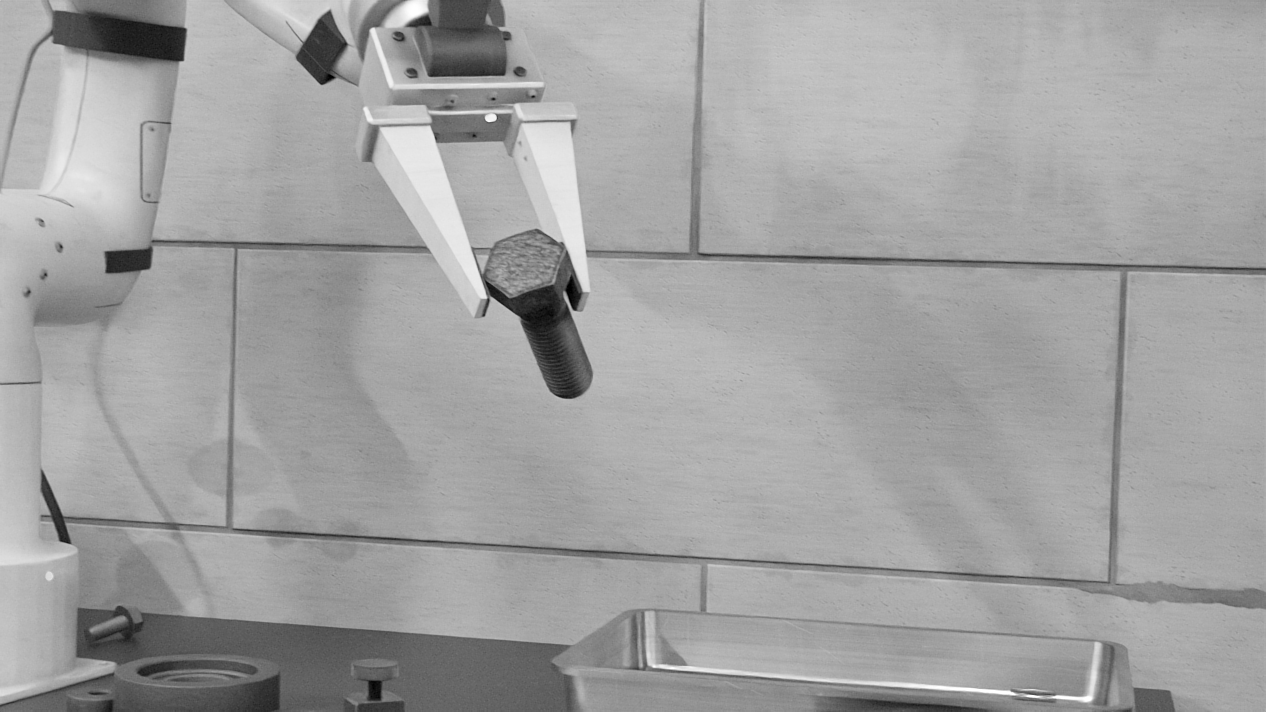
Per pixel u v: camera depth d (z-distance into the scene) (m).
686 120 1.249
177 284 1.336
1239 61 1.168
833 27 1.225
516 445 1.280
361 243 1.303
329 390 1.310
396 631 1.303
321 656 1.200
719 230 1.245
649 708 0.986
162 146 1.178
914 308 1.217
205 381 1.333
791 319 1.235
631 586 1.264
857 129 1.223
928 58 1.211
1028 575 1.204
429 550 1.296
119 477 1.350
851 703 0.961
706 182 1.246
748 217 1.240
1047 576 1.202
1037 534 1.203
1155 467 1.184
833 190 1.227
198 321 1.333
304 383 1.314
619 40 1.258
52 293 1.106
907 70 1.214
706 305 1.248
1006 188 1.201
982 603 1.211
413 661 1.193
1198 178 1.174
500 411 1.282
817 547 1.235
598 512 1.268
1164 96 1.178
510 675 1.159
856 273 1.225
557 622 1.276
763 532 1.243
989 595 1.210
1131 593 1.187
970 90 1.206
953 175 1.209
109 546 1.353
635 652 1.160
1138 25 1.181
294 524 1.318
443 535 1.293
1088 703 1.109
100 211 1.159
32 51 1.173
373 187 1.300
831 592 1.233
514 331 1.278
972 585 1.212
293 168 1.313
